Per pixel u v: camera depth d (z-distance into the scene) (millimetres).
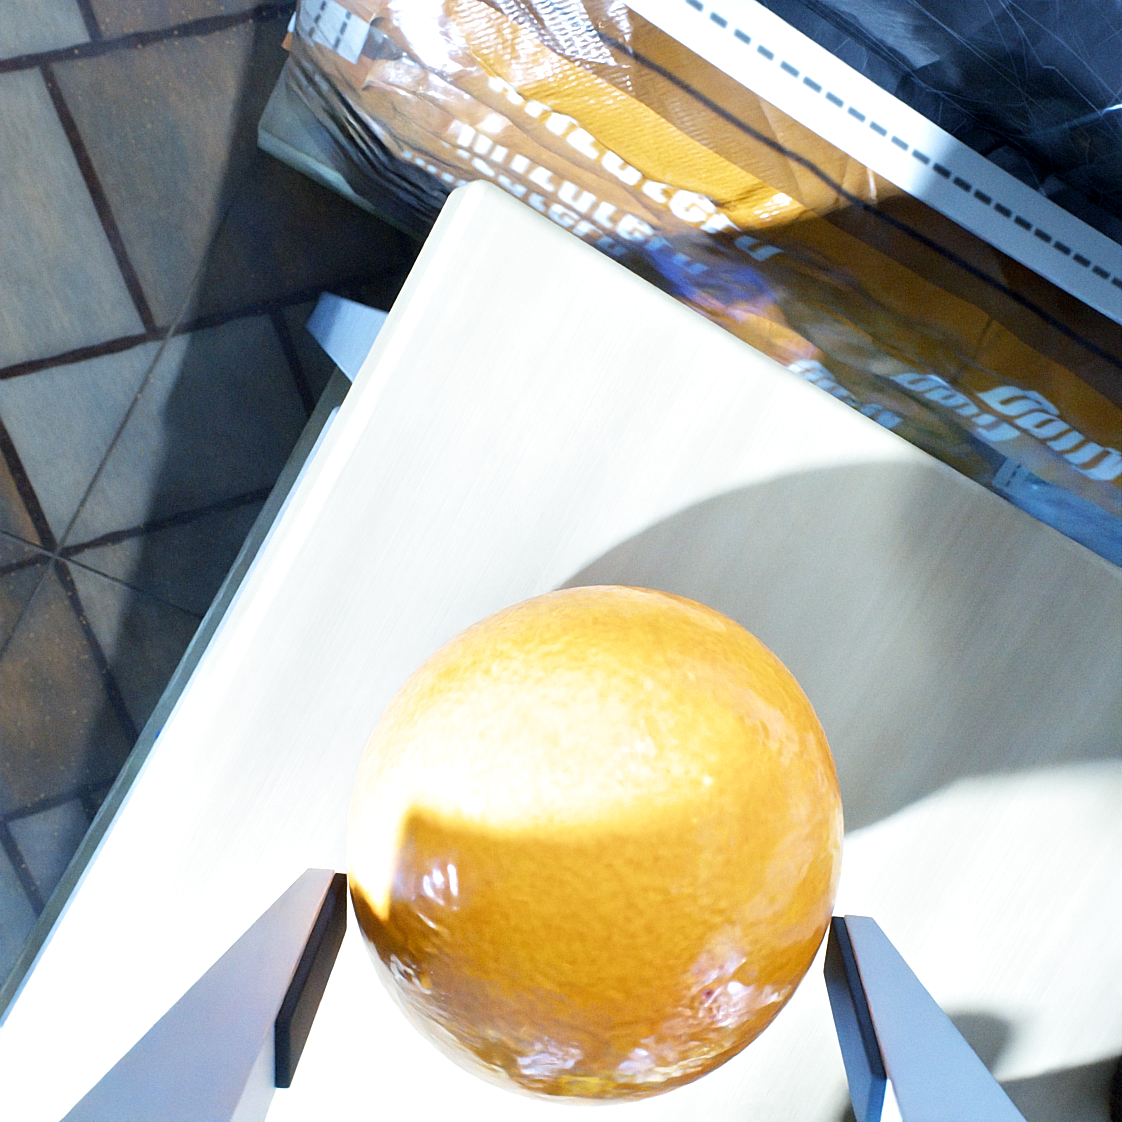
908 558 237
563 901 152
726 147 502
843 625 237
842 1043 174
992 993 268
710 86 492
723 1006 161
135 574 1037
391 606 213
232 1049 152
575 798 154
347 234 1013
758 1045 256
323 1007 229
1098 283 447
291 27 691
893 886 255
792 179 510
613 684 162
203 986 162
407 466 208
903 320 583
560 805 154
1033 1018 272
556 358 210
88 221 964
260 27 963
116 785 840
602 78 489
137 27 943
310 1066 231
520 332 207
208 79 962
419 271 210
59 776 1063
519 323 207
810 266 563
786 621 234
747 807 158
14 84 932
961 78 398
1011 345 560
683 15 387
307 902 180
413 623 215
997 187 428
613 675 163
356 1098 235
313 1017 172
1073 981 273
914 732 247
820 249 536
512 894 153
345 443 205
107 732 1063
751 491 225
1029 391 589
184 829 214
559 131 537
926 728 248
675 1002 157
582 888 152
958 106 415
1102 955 273
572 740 157
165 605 1049
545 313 208
